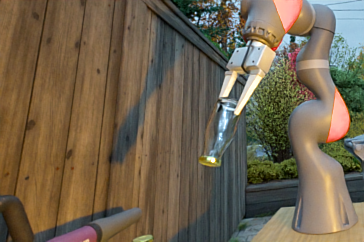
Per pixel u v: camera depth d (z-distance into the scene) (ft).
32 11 2.509
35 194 2.426
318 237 2.805
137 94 3.977
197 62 6.714
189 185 5.751
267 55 2.140
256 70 2.065
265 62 2.119
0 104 2.187
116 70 3.630
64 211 2.709
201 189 6.411
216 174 7.636
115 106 3.564
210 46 7.625
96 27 3.317
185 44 6.022
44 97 2.573
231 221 8.875
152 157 4.384
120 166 3.499
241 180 10.750
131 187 3.696
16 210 1.782
